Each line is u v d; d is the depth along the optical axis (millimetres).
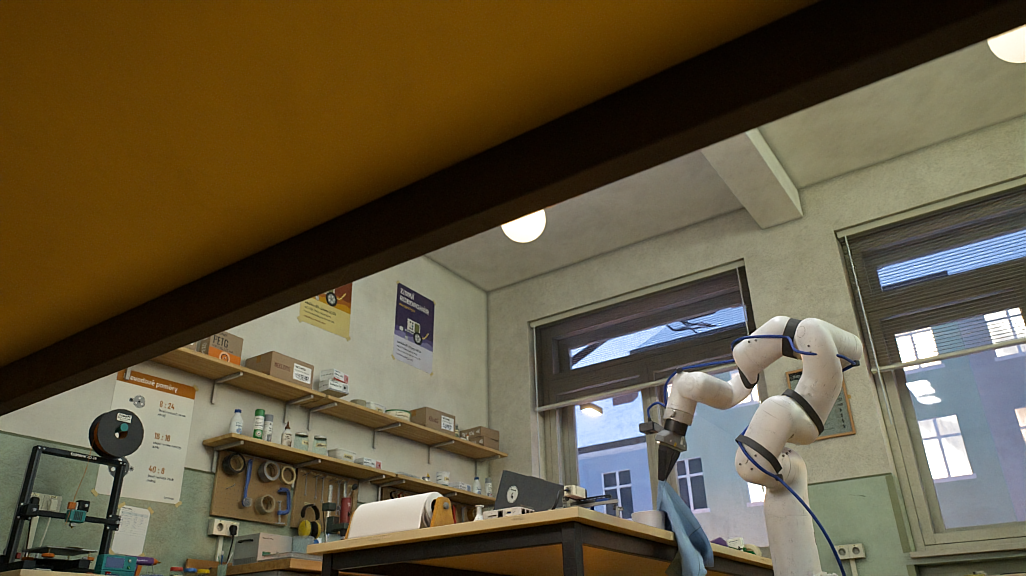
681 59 367
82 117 396
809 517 1614
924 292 4700
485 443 5538
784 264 5077
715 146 4383
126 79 371
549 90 385
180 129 406
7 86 374
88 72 366
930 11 303
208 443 3890
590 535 1617
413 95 386
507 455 5721
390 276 5526
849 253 4856
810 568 1556
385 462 4971
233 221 491
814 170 5008
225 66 365
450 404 5706
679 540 1868
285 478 4250
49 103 386
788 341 1758
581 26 347
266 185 455
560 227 5593
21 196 460
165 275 556
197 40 349
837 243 4963
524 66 369
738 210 5419
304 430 4484
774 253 5145
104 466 3466
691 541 1945
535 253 5940
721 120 347
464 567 2287
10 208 472
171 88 378
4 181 446
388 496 4877
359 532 1966
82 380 636
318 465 4367
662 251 5666
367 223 466
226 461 3918
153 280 563
